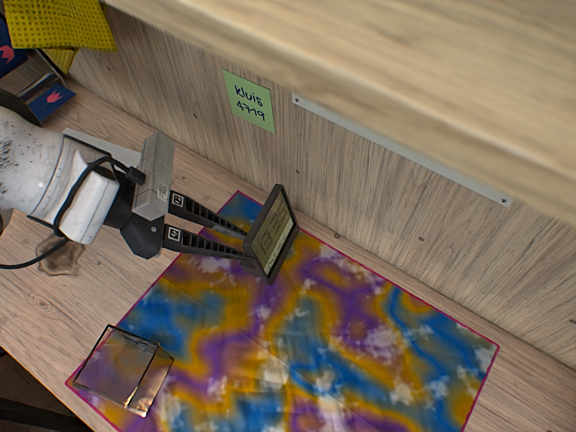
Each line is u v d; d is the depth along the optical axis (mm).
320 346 610
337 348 608
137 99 777
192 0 160
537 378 586
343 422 560
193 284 659
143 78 704
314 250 687
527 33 148
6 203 404
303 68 148
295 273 667
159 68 651
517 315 577
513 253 491
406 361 598
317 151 569
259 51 155
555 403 570
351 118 153
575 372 590
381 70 139
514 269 511
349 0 159
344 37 148
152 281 664
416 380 586
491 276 547
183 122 737
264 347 610
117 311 640
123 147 799
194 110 683
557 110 130
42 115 802
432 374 589
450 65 140
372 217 608
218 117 655
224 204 733
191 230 709
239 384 585
